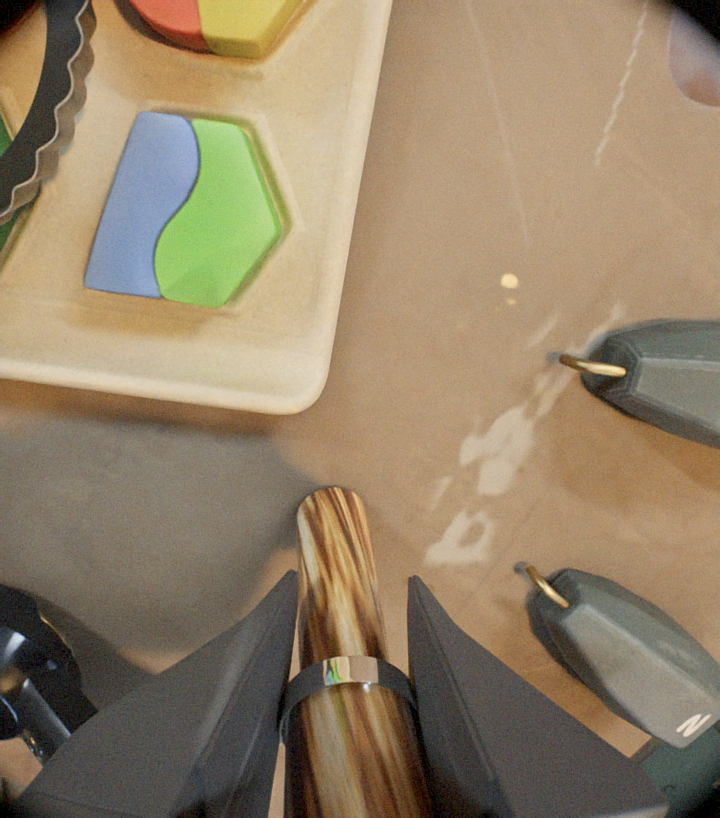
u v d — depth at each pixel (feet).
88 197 0.424
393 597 0.655
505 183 0.485
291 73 0.396
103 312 0.468
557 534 0.644
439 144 0.467
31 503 0.560
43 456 0.541
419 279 0.512
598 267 0.524
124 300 0.465
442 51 0.436
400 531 0.619
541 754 0.186
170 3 0.325
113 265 0.406
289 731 0.298
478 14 0.425
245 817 0.235
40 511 0.565
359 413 0.558
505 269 0.516
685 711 0.577
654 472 0.626
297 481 0.581
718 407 0.456
